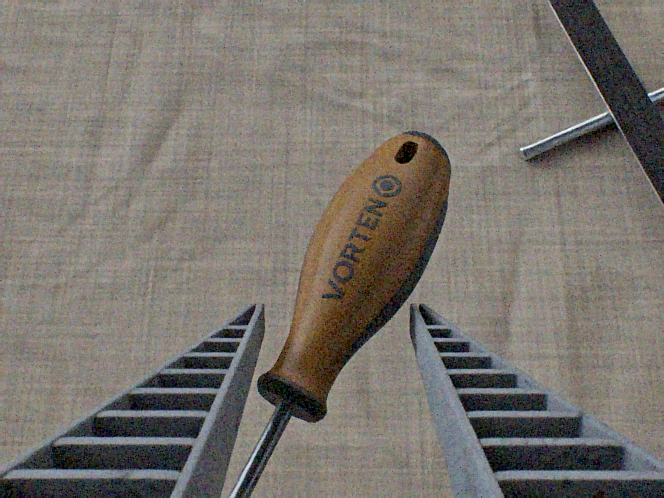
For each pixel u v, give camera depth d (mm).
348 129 322
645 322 286
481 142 317
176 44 341
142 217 308
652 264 295
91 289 297
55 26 346
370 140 319
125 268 300
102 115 327
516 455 85
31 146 322
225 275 298
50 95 332
